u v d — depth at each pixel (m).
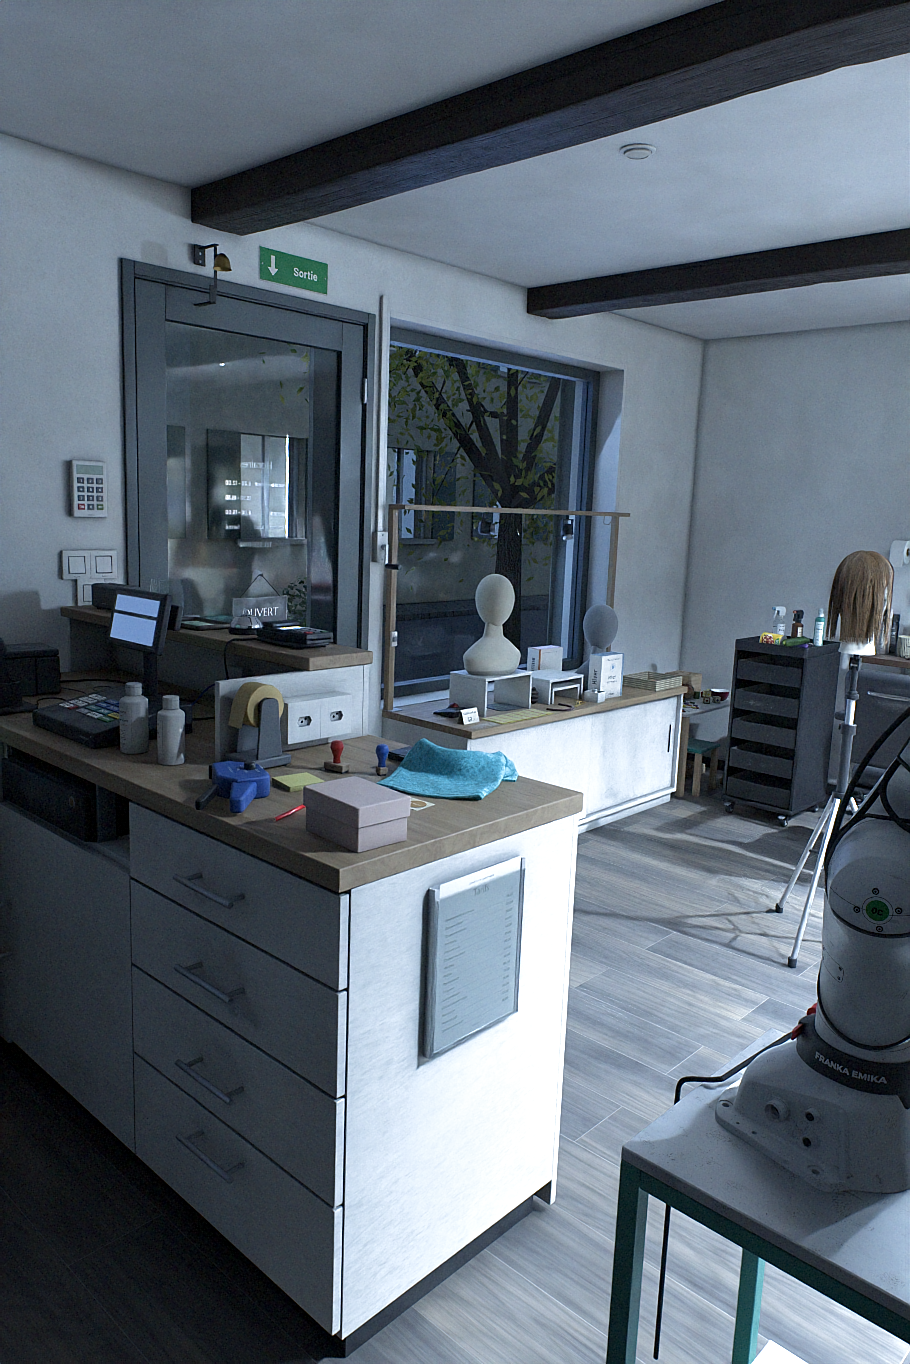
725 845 4.357
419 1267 1.737
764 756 4.655
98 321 2.958
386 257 3.730
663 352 5.183
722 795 4.831
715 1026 2.807
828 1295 0.946
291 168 2.772
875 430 4.882
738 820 4.723
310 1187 1.597
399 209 3.247
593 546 5.185
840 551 5.060
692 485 5.589
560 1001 1.947
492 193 3.047
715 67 1.923
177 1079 1.866
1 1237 1.915
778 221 3.226
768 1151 1.092
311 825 1.611
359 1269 1.620
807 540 5.173
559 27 1.985
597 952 3.251
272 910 1.594
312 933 1.526
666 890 3.810
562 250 3.683
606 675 4.452
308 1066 1.568
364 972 1.528
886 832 1.002
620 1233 1.113
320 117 2.495
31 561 2.915
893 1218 1.002
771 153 2.628
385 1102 1.607
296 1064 1.590
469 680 4.015
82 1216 1.979
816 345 5.041
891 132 2.457
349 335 3.659
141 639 2.244
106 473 3.045
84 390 2.957
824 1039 1.071
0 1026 2.470
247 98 2.394
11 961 2.373
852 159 2.650
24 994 2.338
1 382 2.781
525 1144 1.929
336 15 1.970
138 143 2.727
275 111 2.467
